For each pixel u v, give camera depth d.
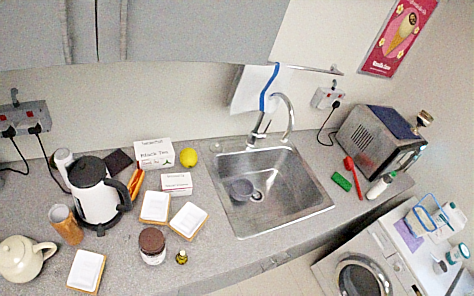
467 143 1.095
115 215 0.701
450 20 1.042
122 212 0.728
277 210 1.164
